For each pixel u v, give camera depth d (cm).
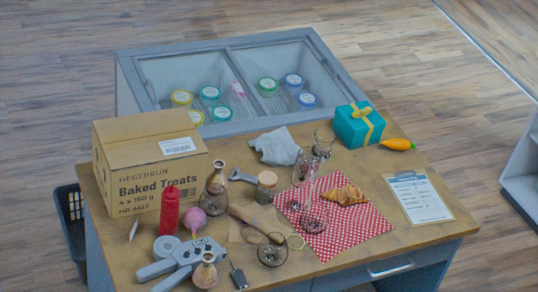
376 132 257.7
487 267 346.3
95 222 216.3
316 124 265.7
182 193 223.0
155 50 292.0
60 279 306.6
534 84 469.0
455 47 489.3
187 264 204.7
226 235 219.8
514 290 338.2
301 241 222.3
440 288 332.5
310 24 485.1
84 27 444.2
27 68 407.0
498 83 464.3
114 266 205.5
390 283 292.1
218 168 223.4
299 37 317.3
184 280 205.2
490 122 432.3
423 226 234.8
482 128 426.8
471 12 527.6
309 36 316.5
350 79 296.8
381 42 481.1
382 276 240.8
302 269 214.3
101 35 440.7
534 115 349.9
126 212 218.5
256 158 247.3
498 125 431.2
